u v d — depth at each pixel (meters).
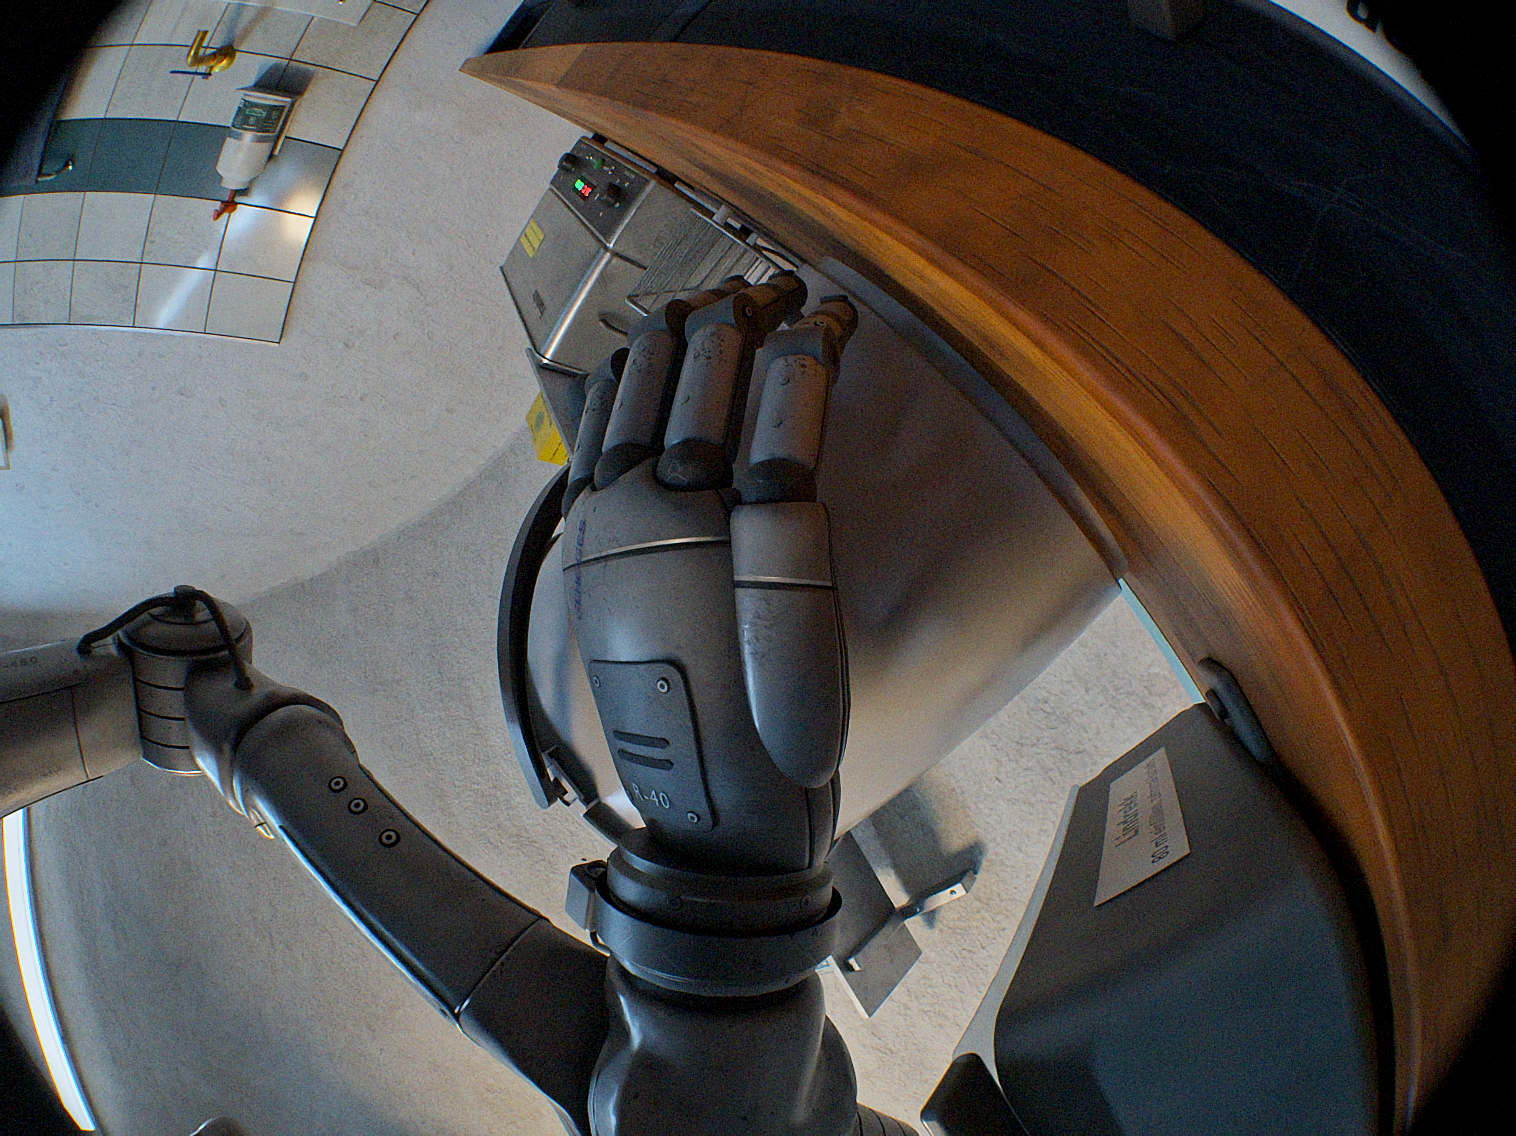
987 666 0.179
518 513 1.333
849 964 0.564
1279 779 0.073
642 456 0.118
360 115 0.531
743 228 0.583
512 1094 0.735
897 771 0.215
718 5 0.132
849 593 0.169
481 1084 0.734
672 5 0.154
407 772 1.087
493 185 0.825
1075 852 0.120
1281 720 0.056
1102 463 0.081
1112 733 0.545
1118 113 0.056
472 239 0.906
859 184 0.068
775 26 0.112
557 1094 0.097
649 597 0.107
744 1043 0.092
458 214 0.839
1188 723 0.138
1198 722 0.131
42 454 0.410
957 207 0.058
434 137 0.664
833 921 0.111
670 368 0.126
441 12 0.434
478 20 0.488
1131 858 0.089
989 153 0.054
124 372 0.525
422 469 1.338
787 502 0.098
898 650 0.174
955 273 0.061
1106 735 0.551
